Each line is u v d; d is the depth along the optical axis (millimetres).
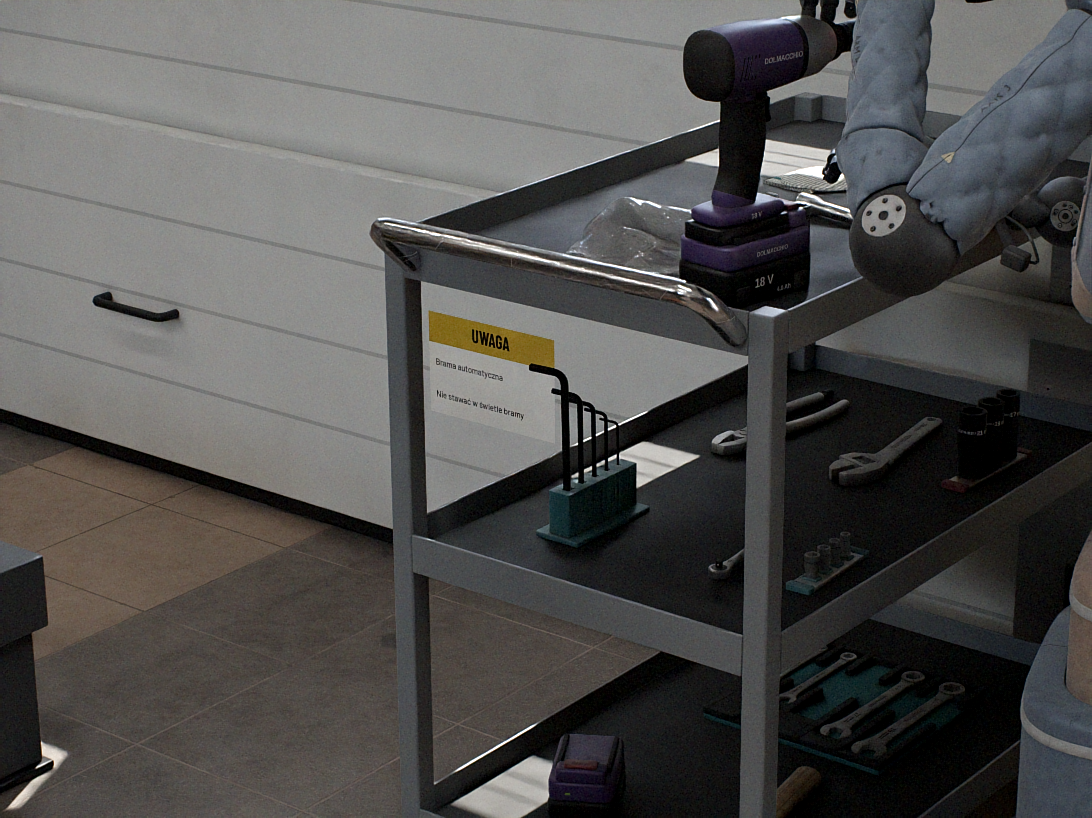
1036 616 3336
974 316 3272
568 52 3621
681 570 2720
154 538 4109
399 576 2770
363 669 3650
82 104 4293
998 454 2965
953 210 2108
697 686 3205
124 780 3344
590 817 2851
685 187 2917
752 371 2397
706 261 2487
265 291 4075
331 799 3291
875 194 2145
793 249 2522
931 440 3080
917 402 3207
